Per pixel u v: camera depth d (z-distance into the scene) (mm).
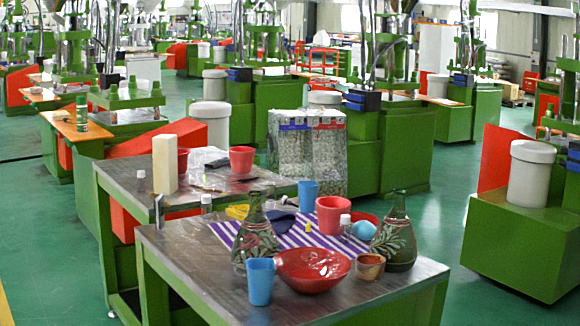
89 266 3154
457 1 14489
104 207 2442
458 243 3621
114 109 3193
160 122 3372
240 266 1349
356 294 1299
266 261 1261
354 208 4291
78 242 3487
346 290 1319
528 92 13134
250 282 1218
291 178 3622
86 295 2810
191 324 2092
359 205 4362
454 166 5611
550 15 12548
